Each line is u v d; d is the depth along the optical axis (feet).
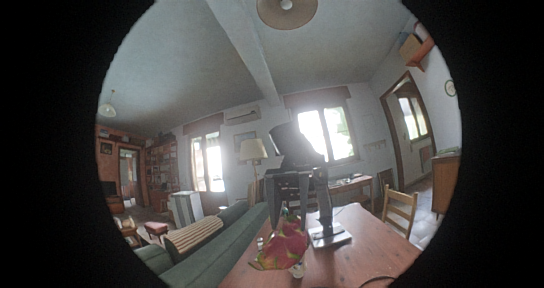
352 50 5.155
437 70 1.994
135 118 6.709
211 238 1.994
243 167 8.828
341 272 0.867
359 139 7.737
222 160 9.219
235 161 9.014
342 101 8.688
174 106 7.502
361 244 1.264
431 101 2.913
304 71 6.944
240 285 0.842
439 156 2.224
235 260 1.593
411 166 6.441
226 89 7.452
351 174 6.316
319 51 5.367
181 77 5.187
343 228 1.807
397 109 7.420
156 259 0.679
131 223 2.379
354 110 8.127
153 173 9.471
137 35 1.755
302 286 0.797
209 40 3.758
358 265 0.871
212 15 2.725
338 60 6.026
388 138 7.203
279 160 8.477
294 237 0.562
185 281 0.604
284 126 1.003
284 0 1.688
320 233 1.870
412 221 1.179
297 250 0.502
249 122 9.348
